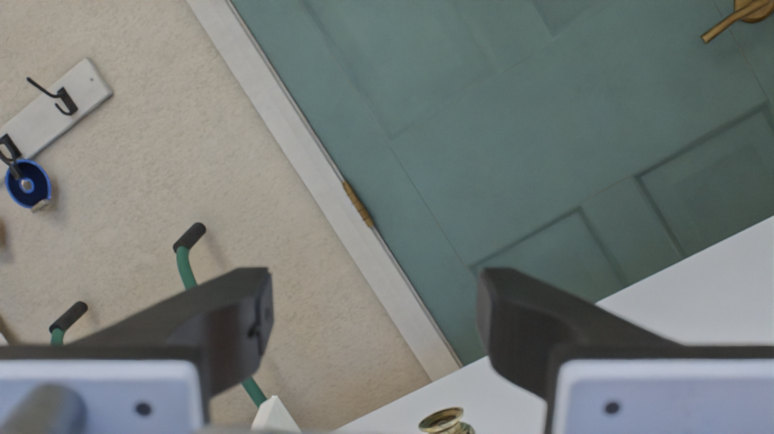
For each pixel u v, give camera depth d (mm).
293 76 1209
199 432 76
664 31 1067
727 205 1114
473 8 1117
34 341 1477
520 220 1189
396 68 1170
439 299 1257
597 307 138
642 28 1072
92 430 91
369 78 1188
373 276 1254
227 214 1304
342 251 1274
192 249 1339
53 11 1273
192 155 1288
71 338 1454
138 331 123
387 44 1163
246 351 145
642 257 1162
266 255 1308
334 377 1344
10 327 1481
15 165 1316
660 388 91
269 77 1204
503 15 1111
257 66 1202
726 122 1081
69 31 1277
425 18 1139
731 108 1074
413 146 1196
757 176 1093
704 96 1078
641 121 1107
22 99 1334
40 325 1463
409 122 1195
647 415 92
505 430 728
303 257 1293
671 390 91
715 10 1044
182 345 97
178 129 1281
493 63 1136
